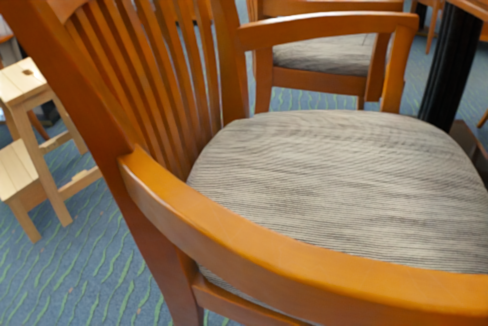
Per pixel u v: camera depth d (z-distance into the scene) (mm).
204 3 460
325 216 370
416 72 1933
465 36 926
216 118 568
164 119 428
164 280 364
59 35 171
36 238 930
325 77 846
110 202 1084
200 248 180
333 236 345
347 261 138
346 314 136
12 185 844
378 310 124
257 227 163
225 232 162
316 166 444
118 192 254
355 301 126
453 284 118
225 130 542
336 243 338
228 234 161
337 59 815
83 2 242
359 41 911
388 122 535
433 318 114
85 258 887
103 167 233
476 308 106
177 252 315
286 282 140
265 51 849
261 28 519
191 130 513
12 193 815
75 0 227
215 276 339
